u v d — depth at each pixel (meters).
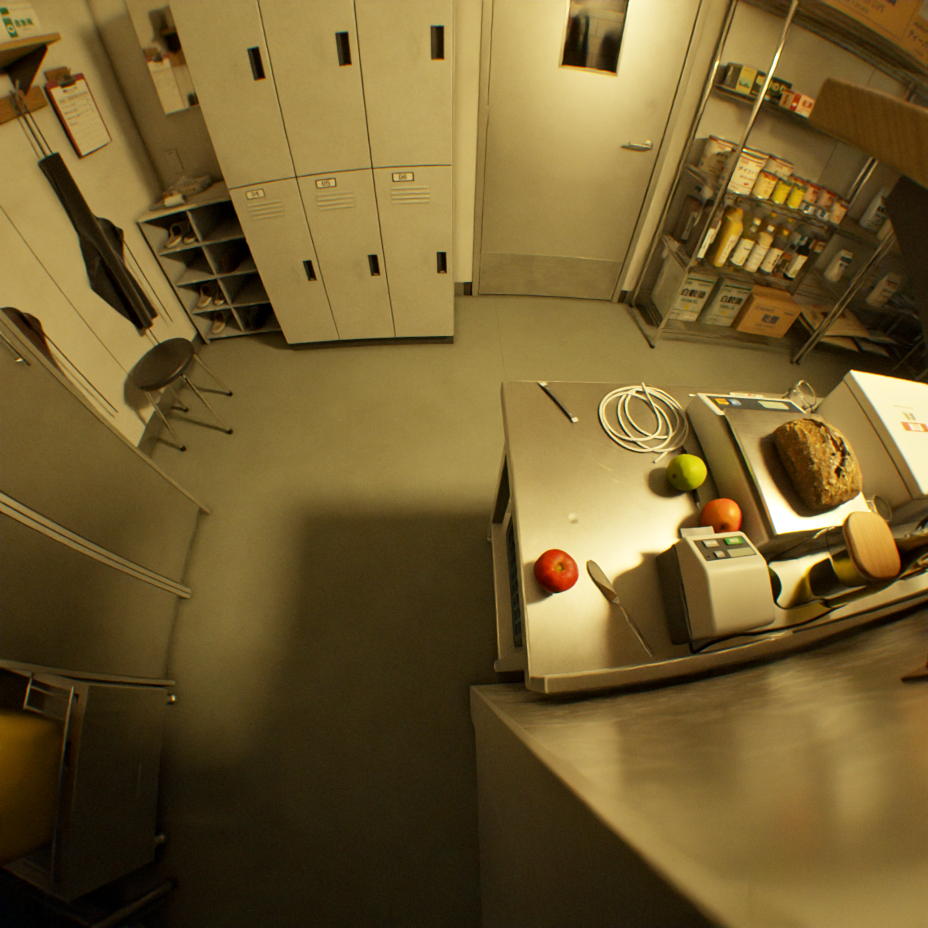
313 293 1.599
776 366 2.036
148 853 0.654
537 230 1.847
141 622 0.960
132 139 1.101
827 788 0.052
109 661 0.795
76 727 0.606
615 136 1.376
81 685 0.666
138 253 1.343
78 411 0.762
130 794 0.683
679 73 1.078
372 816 0.904
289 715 1.057
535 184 1.619
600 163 1.502
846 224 1.426
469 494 1.514
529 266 2.048
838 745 0.073
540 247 1.939
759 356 2.074
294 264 1.456
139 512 1.010
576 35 2.612
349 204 1.252
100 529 0.838
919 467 0.450
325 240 1.376
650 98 1.198
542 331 2.054
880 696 0.100
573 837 0.088
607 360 1.949
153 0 0.671
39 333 0.881
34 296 0.851
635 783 0.093
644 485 0.636
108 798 0.607
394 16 0.702
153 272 1.472
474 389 1.806
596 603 0.529
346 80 0.858
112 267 1.118
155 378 1.249
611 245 1.907
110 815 0.590
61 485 0.707
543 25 0.976
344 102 0.921
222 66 0.741
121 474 0.935
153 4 0.684
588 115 1.302
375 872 0.804
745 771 0.080
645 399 0.735
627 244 1.893
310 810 0.897
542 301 2.213
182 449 1.578
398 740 1.040
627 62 1.075
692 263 1.530
